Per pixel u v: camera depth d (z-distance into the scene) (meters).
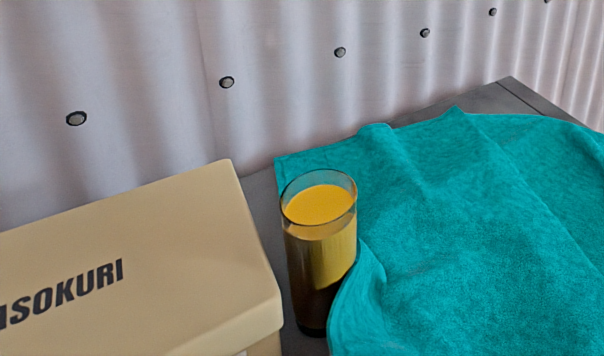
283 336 0.441
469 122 0.727
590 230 0.569
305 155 0.659
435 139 0.713
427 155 0.679
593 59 1.174
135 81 0.533
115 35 0.510
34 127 0.495
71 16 0.475
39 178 0.513
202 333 0.341
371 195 0.600
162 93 0.550
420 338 0.424
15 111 0.479
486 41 0.889
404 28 0.768
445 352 0.415
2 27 0.450
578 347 0.421
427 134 0.723
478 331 0.448
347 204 0.427
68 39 0.476
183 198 0.452
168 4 0.533
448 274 0.481
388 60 0.752
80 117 0.500
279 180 0.613
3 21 0.449
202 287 0.373
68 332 0.335
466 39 0.871
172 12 0.540
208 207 0.444
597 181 0.648
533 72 1.025
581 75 1.188
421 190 0.578
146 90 0.539
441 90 0.872
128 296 0.362
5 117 0.472
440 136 0.720
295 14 0.628
